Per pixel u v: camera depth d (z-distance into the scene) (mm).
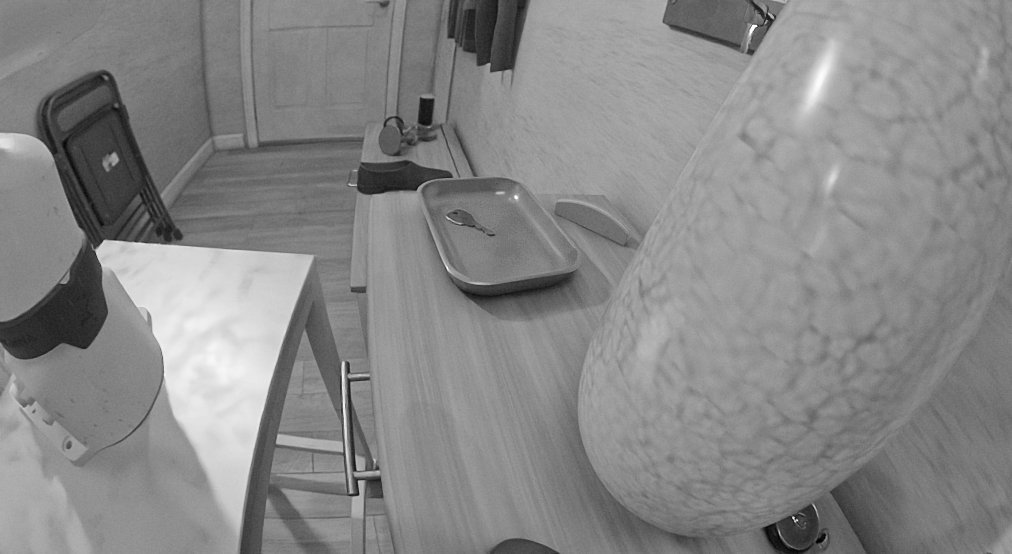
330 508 708
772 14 235
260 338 292
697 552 158
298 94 2023
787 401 73
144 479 149
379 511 741
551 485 190
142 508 131
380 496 774
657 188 432
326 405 939
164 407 202
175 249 342
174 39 1214
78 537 76
